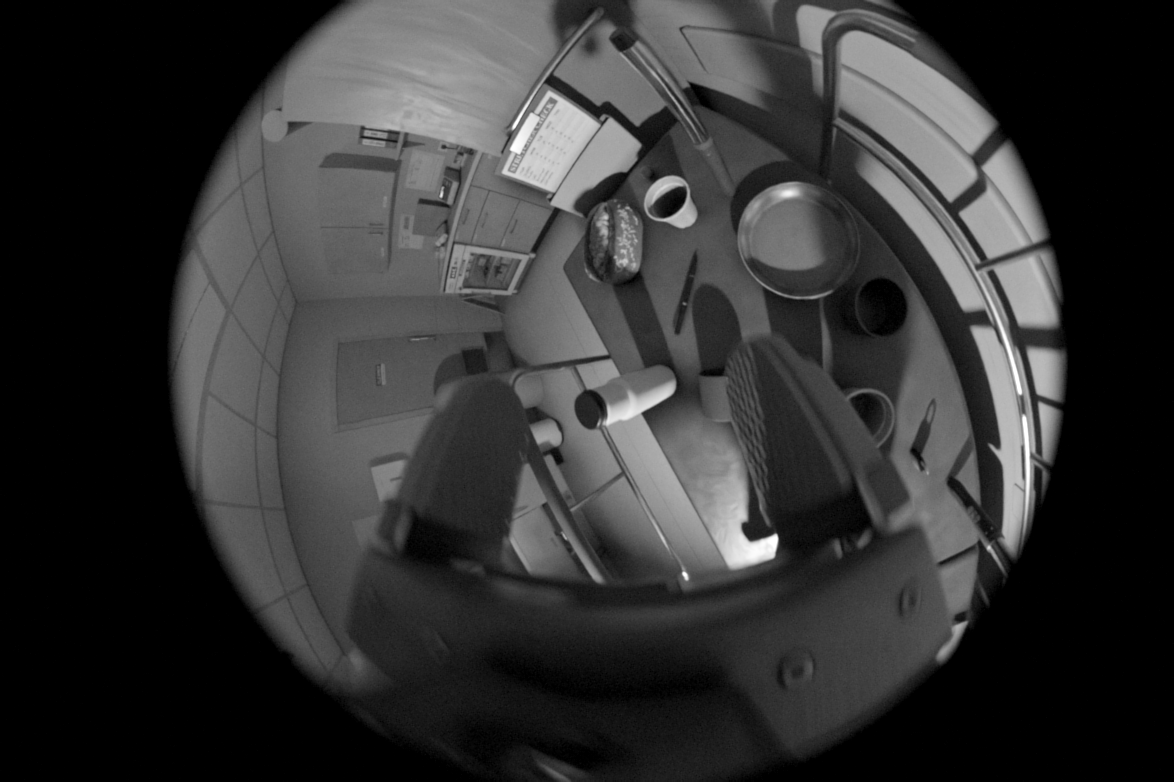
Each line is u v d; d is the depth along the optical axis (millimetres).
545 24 154
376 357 1535
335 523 639
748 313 361
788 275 302
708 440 433
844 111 134
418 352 1894
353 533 708
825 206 233
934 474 125
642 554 1593
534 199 1533
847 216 205
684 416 466
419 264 1867
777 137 388
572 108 309
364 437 1167
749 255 335
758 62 171
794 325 310
